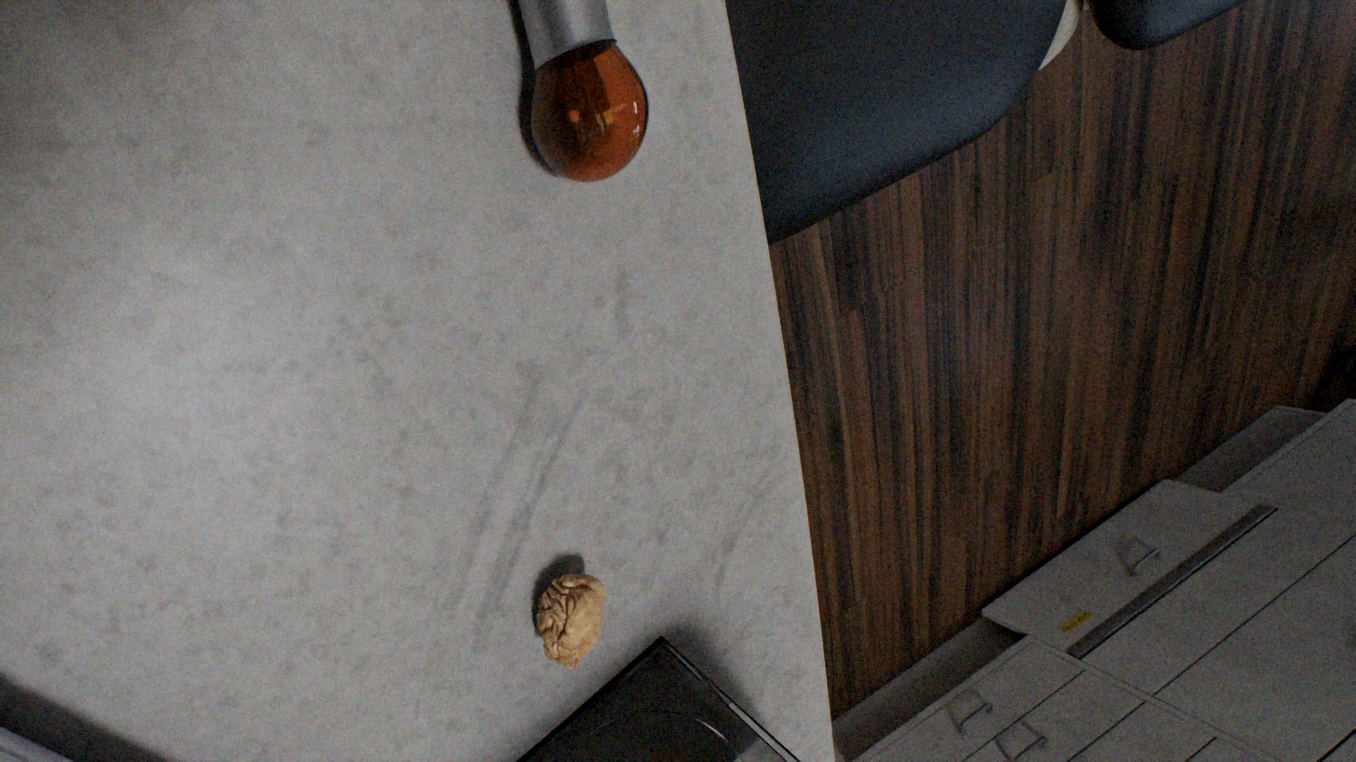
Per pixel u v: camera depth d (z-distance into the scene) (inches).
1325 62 50.34
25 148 4.18
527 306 5.70
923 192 41.68
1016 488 56.78
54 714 5.67
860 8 15.33
